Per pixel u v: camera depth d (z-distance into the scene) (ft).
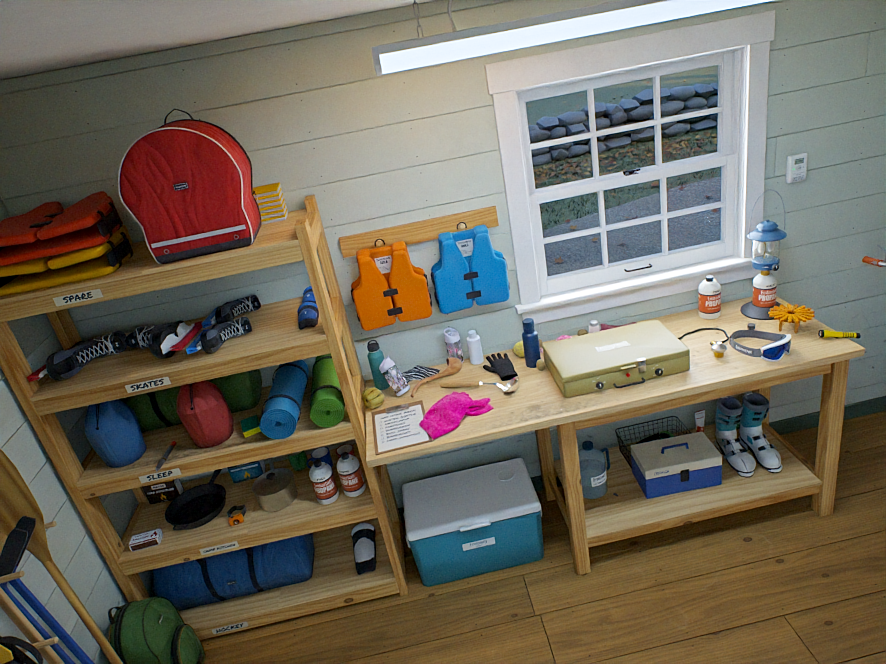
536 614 8.784
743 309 9.593
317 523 8.725
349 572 9.647
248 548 9.169
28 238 6.759
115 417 7.900
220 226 6.998
